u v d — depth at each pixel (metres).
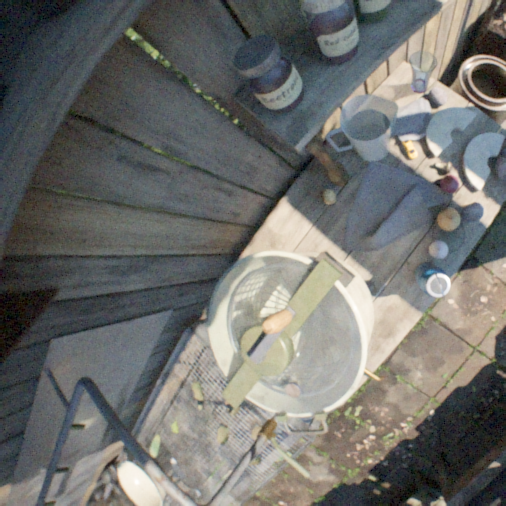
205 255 0.631
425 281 0.560
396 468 1.295
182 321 0.678
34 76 0.065
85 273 0.275
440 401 1.378
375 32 0.398
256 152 0.574
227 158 0.495
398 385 1.403
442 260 0.732
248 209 0.698
